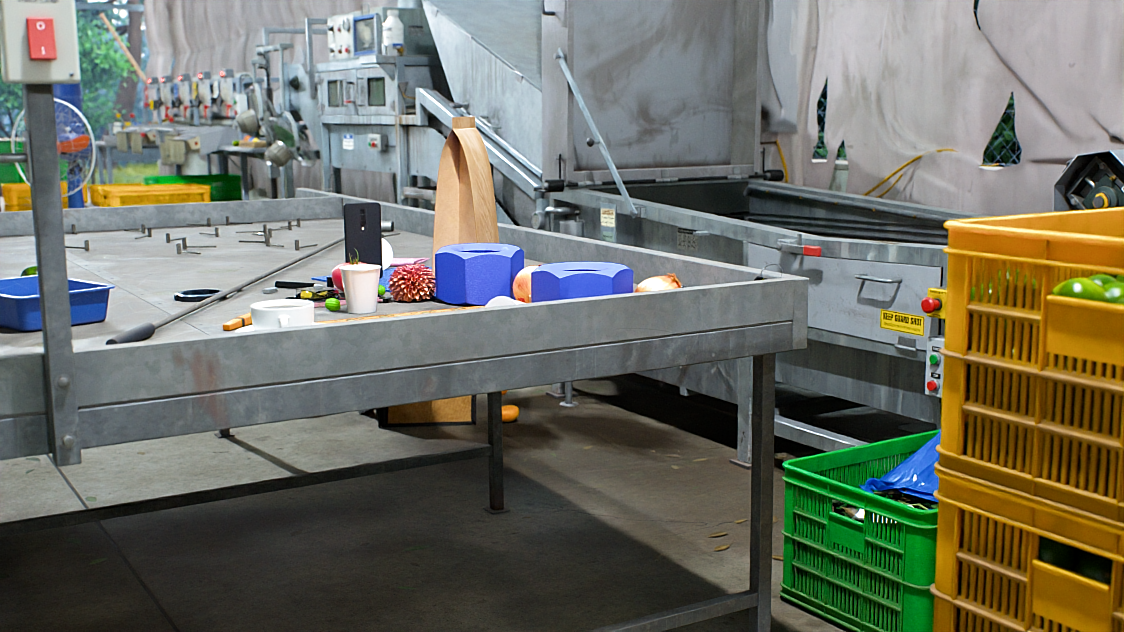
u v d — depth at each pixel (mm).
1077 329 1327
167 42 14983
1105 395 1305
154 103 9570
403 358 1787
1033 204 4637
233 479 3715
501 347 1867
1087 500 1335
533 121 4770
